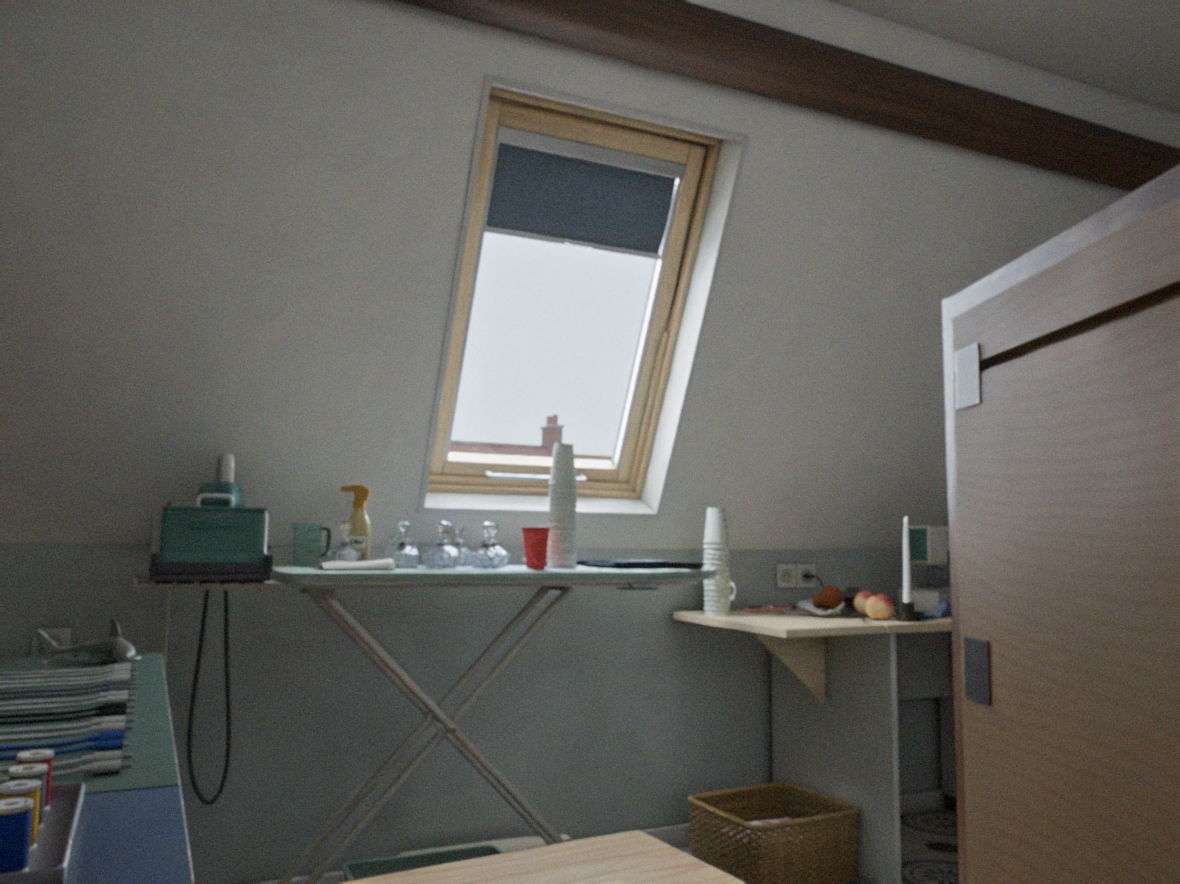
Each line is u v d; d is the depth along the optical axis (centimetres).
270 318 233.4
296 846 249.2
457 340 269.5
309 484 252.0
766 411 302.7
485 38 230.4
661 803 296.6
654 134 278.8
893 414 324.3
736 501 310.7
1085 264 74.1
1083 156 306.0
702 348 285.2
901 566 348.3
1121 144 314.0
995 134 289.7
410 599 268.5
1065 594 76.0
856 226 291.7
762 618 279.9
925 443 335.0
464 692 272.7
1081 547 73.9
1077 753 73.9
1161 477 64.5
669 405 295.3
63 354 218.3
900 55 276.9
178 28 205.1
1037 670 80.0
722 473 304.5
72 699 121.7
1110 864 69.4
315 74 218.6
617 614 296.2
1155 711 64.7
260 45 212.2
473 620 275.9
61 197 207.4
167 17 203.6
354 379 246.9
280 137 220.3
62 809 73.4
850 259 295.1
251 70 213.2
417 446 260.2
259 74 214.1
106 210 211.6
